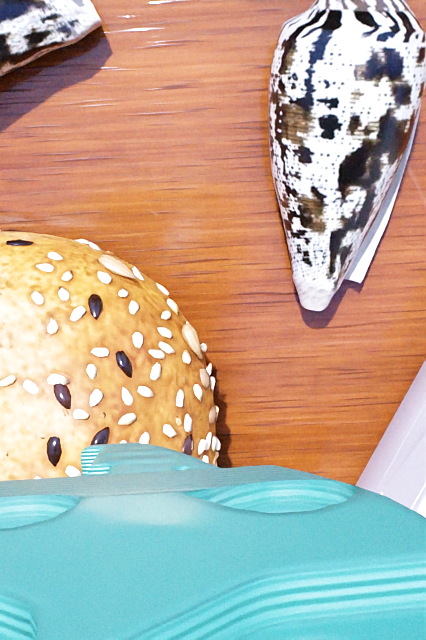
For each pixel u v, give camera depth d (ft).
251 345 0.665
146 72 0.628
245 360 0.667
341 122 0.548
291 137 0.566
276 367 0.668
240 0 0.618
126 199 0.645
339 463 0.683
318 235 0.589
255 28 0.621
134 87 0.630
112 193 0.644
